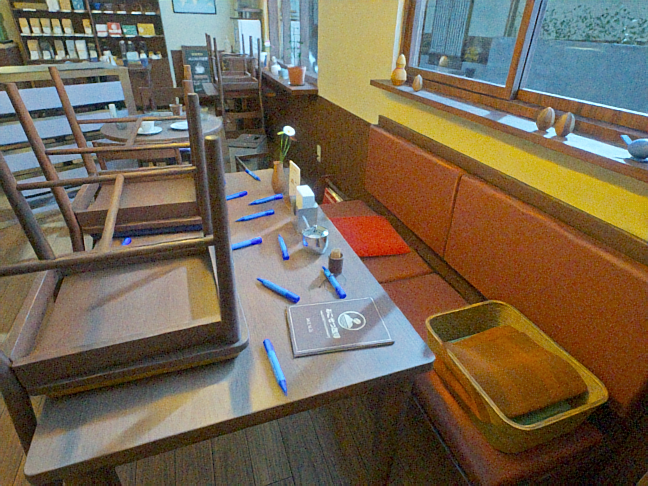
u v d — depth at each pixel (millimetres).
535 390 890
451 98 1392
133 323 768
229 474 1239
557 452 890
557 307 1023
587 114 1015
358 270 1036
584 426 948
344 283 984
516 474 849
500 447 867
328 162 2793
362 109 2129
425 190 1533
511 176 1188
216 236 609
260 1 4077
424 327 1239
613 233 903
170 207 1151
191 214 1182
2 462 1253
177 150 1725
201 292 860
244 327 767
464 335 1157
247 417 657
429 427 1013
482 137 1289
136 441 606
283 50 3657
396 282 1449
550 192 1072
